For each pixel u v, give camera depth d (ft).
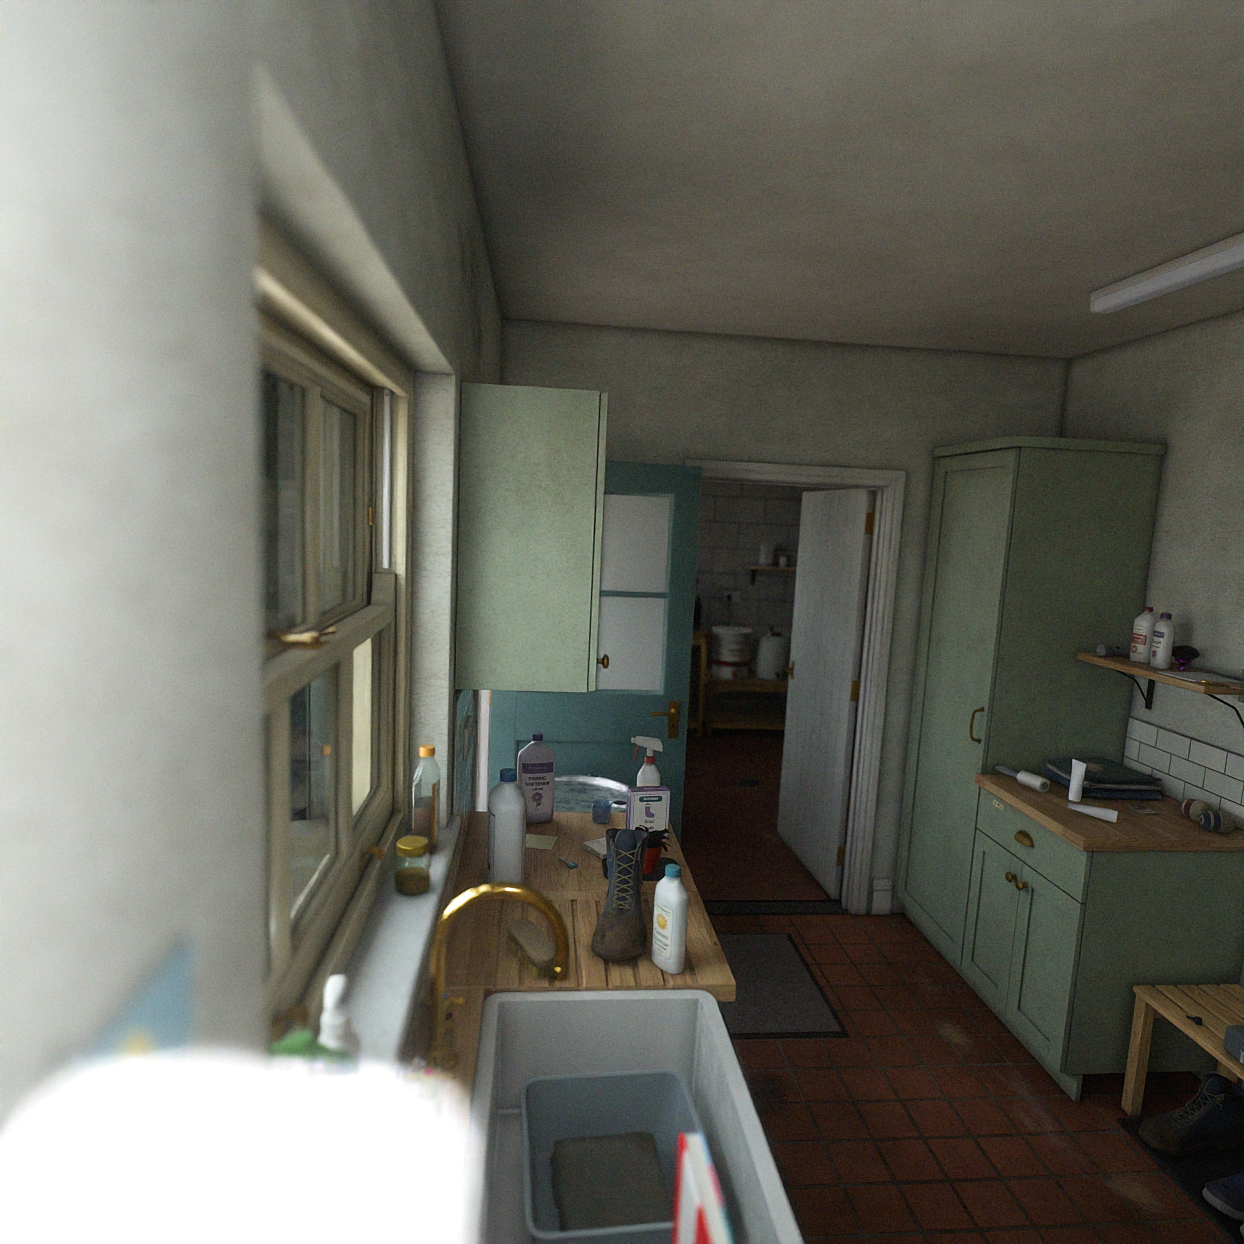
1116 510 9.902
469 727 6.993
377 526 5.518
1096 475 9.816
